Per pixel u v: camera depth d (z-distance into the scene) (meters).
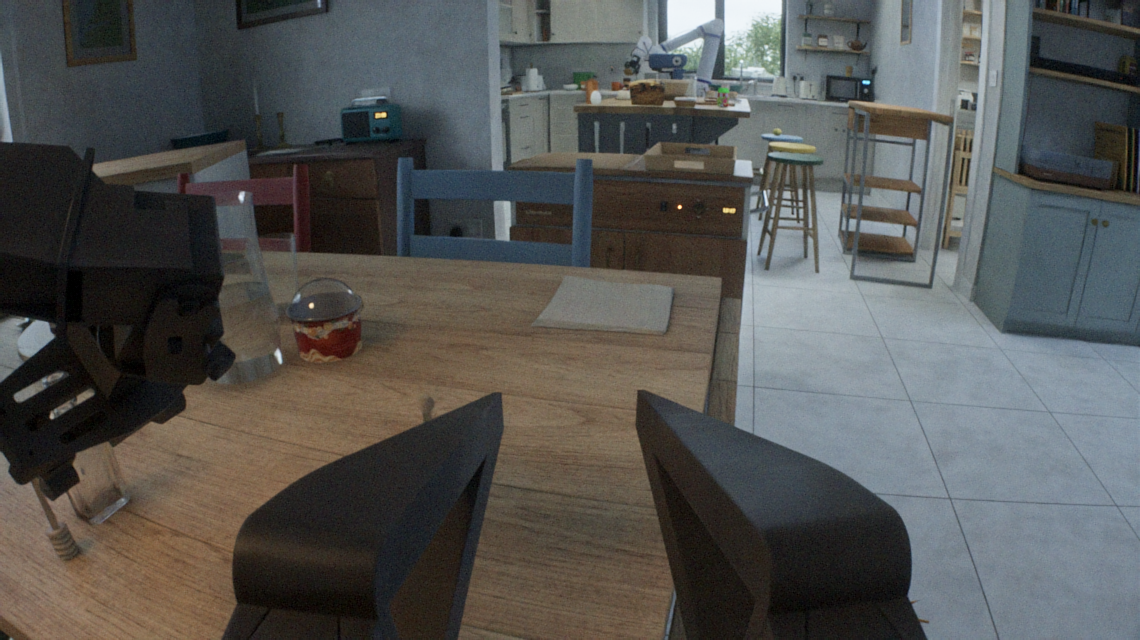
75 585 0.366
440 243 1.276
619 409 0.628
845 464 1.783
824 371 2.360
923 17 3.868
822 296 3.149
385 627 0.071
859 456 1.816
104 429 0.263
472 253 1.259
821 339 2.643
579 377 0.693
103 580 0.376
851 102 3.754
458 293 0.954
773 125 5.871
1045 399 2.055
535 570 0.421
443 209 2.643
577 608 0.387
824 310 2.964
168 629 0.345
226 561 0.413
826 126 5.720
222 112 2.751
